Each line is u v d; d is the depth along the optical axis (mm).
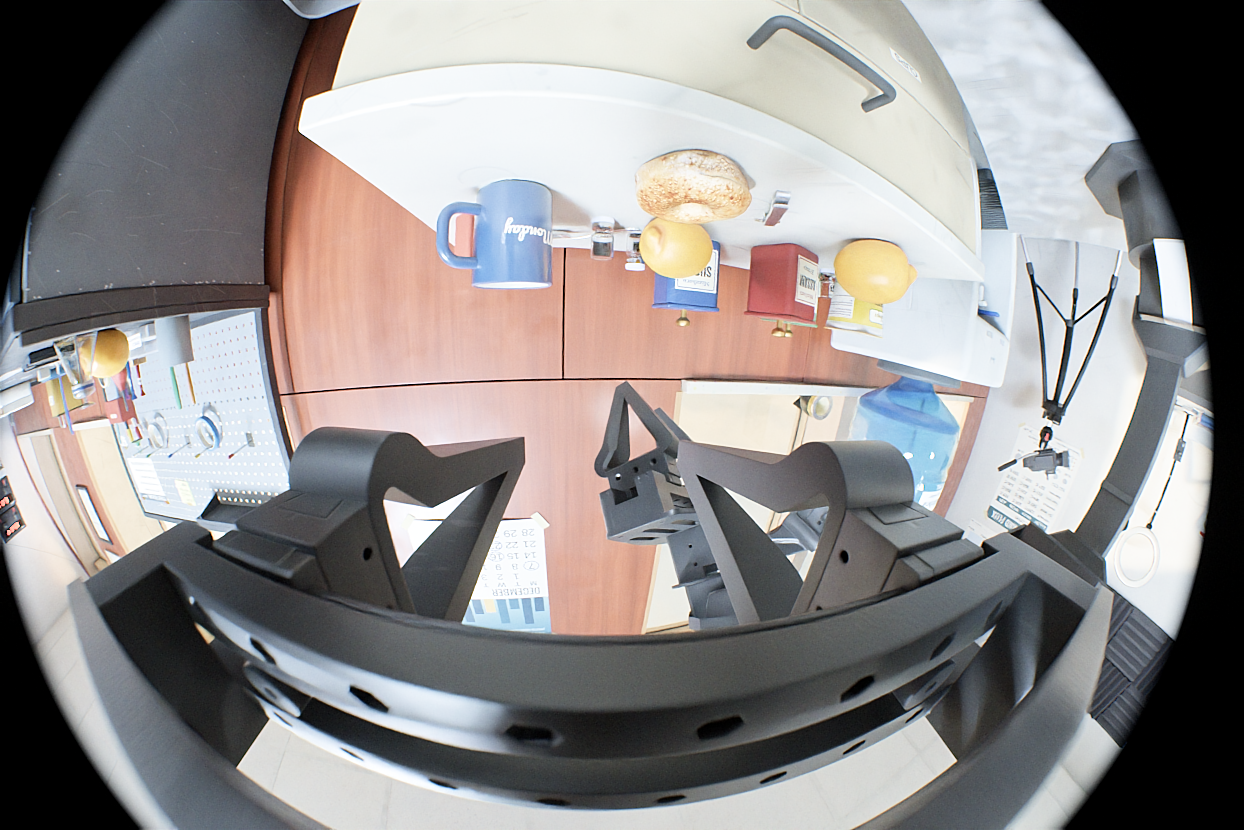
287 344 468
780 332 408
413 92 94
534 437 641
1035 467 589
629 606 875
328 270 442
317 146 338
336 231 420
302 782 483
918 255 232
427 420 585
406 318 512
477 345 558
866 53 110
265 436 462
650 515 146
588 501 716
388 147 133
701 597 173
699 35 108
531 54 104
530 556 739
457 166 181
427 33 83
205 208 192
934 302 346
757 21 102
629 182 228
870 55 111
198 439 389
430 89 96
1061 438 601
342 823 407
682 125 135
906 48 101
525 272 246
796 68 120
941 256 206
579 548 759
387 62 86
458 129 132
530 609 805
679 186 174
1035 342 717
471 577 72
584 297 565
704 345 641
